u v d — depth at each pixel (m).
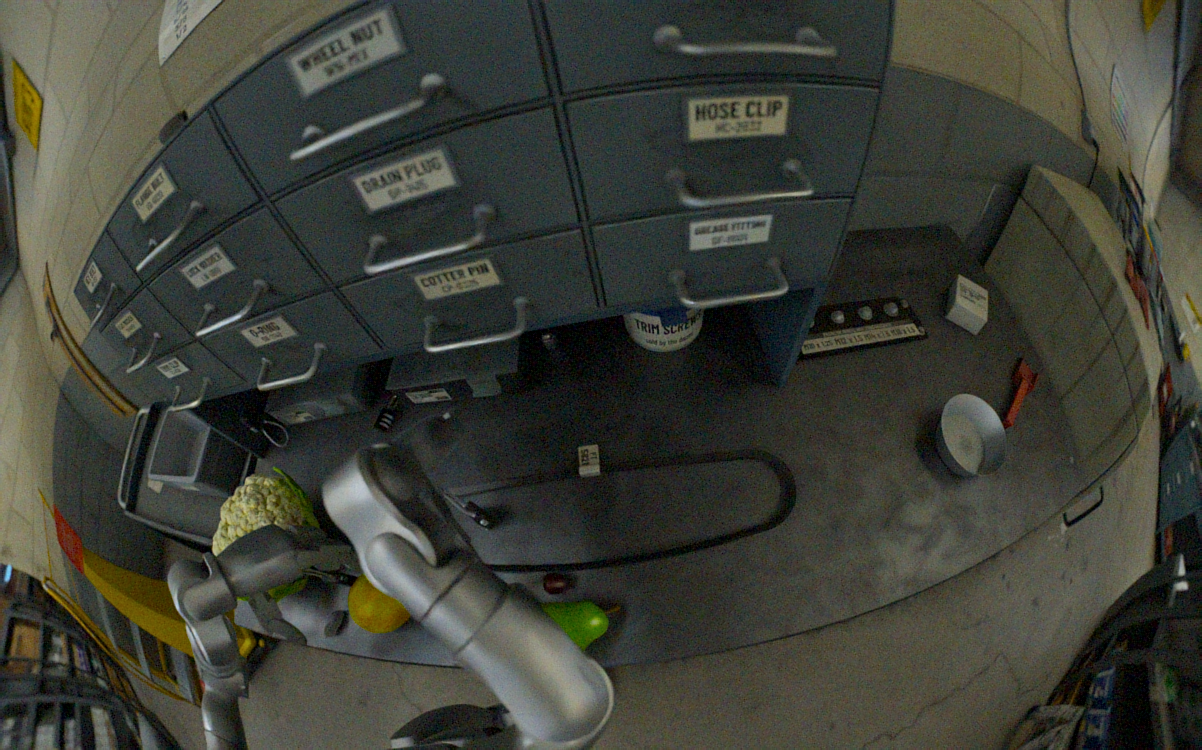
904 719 0.751
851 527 0.398
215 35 0.228
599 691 0.208
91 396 0.778
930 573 0.345
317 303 0.305
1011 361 0.457
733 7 0.156
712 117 0.213
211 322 0.296
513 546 0.450
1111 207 0.402
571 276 0.318
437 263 0.291
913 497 0.398
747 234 0.292
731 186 0.258
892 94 0.431
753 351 0.546
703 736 0.895
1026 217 0.506
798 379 0.512
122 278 0.212
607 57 0.182
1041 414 0.398
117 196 0.327
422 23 0.151
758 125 0.217
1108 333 0.309
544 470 0.498
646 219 0.279
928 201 0.597
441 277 0.301
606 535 0.443
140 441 0.739
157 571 1.284
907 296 0.557
